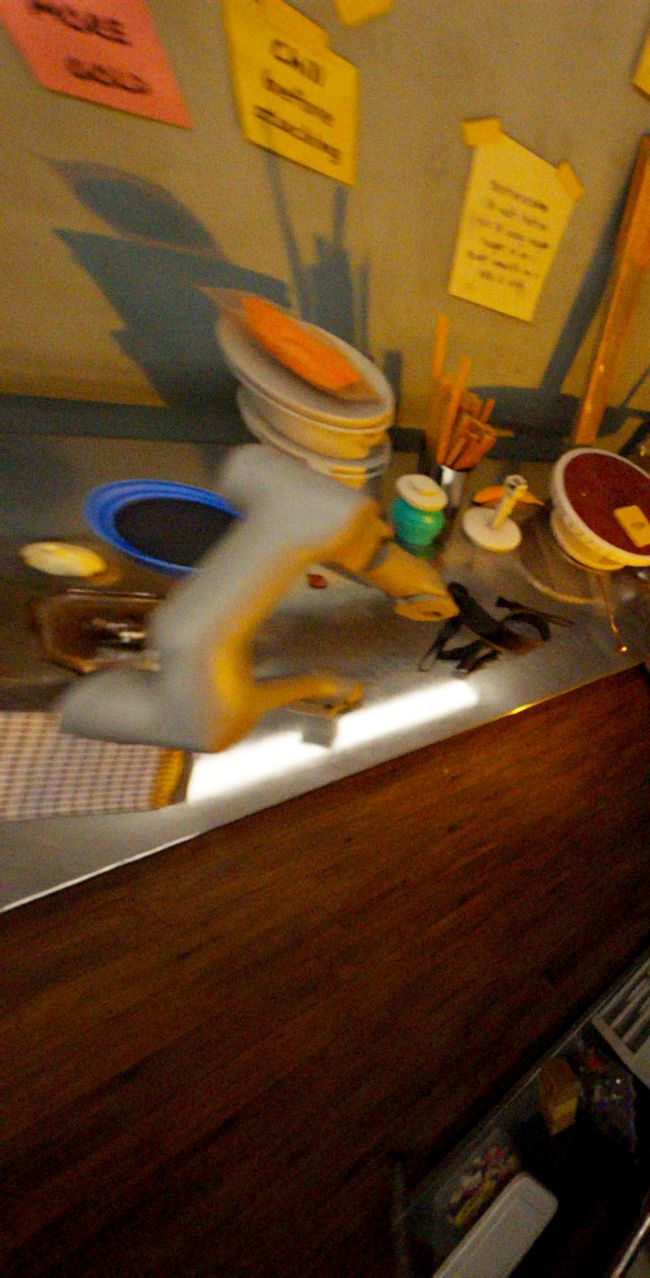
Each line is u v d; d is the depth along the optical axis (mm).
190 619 224
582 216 558
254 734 593
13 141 344
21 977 930
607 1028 1463
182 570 568
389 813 1416
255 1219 1087
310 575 654
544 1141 1354
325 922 1268
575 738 1916
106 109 345
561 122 456
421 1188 1163
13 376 504
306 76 364
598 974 1801
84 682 228
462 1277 990
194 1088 1058
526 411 904
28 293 437
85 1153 945
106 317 481
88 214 398
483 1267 1019
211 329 531
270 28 335
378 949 1338
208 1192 1046
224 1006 1112
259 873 1195
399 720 710
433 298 594
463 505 843
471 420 570
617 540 873
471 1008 1476
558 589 954
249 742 588
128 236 422
